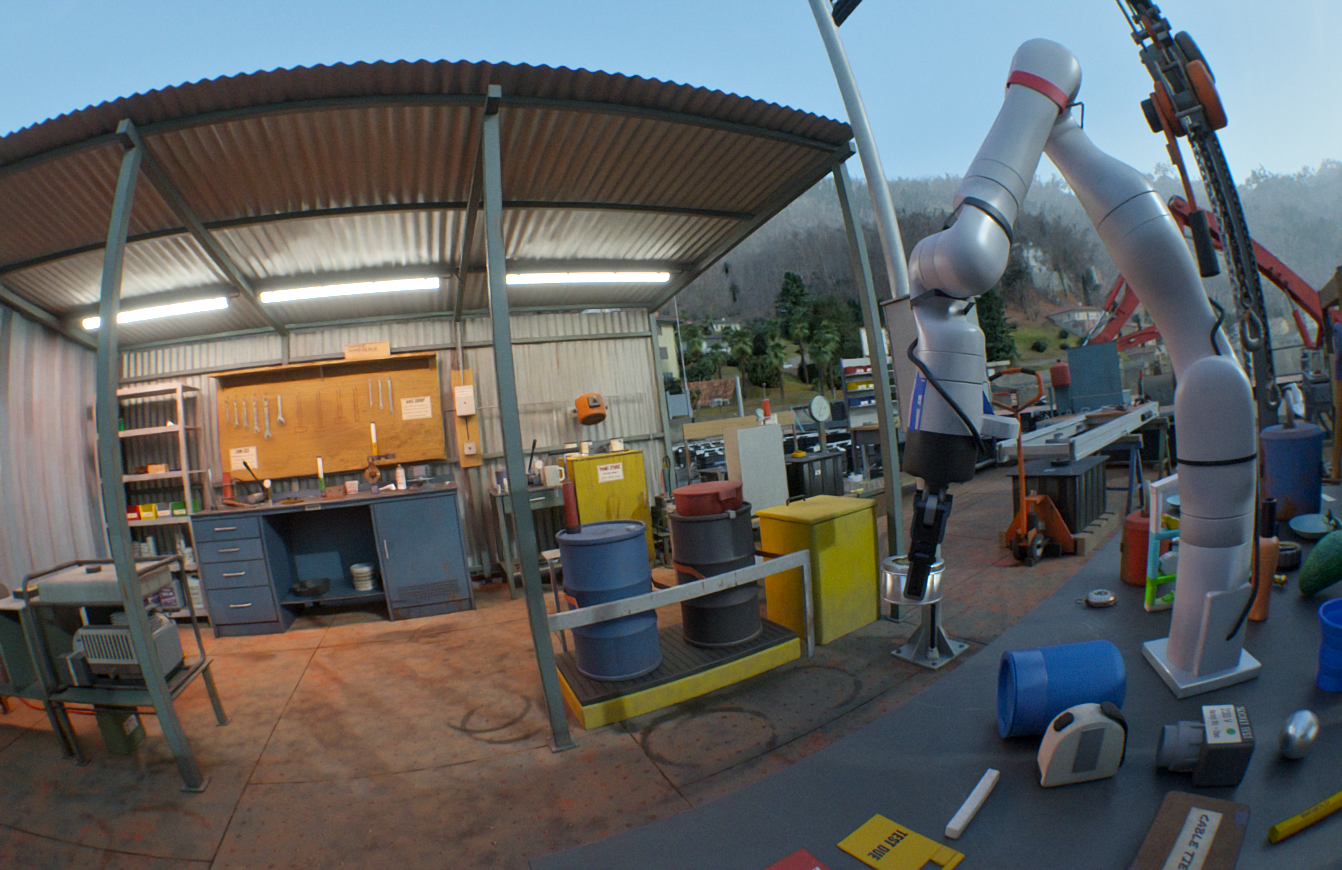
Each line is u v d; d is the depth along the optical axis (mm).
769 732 1607
